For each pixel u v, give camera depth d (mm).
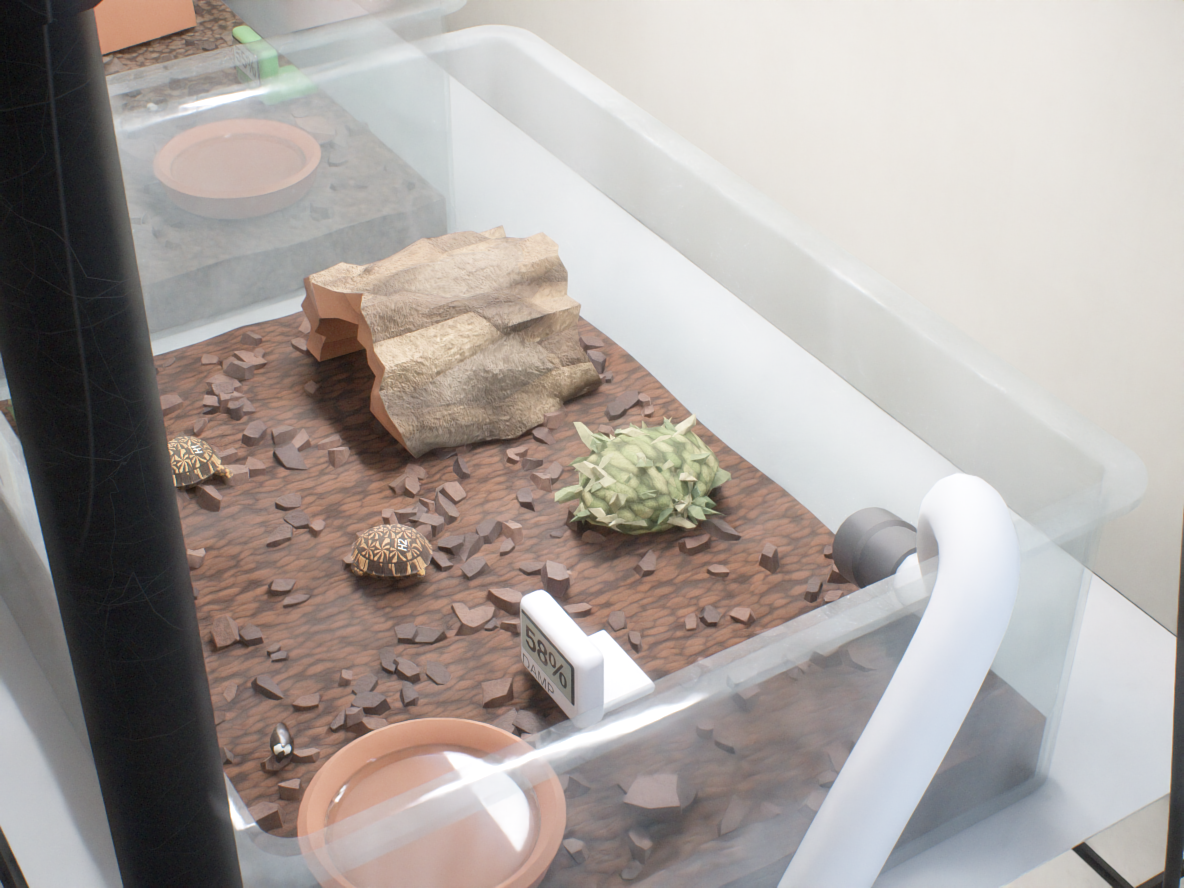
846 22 873
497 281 816
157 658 340
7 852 666
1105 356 792
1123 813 678
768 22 928
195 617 348
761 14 931
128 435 312
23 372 301
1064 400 824
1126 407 791
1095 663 744
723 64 976
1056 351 819
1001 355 853
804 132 932
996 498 556
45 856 661
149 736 351
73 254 288
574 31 1103
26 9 259
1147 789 688
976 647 521
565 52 1121
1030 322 828
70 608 334
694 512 742
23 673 737
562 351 817
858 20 865
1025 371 841
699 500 748
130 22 1133
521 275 817
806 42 906
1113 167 752
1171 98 713
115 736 351
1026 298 825
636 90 1063
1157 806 859
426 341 789
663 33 1018
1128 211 753
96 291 294
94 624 333
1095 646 752
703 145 1019
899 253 895
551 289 823
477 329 795
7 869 660
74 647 342
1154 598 815
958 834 670
